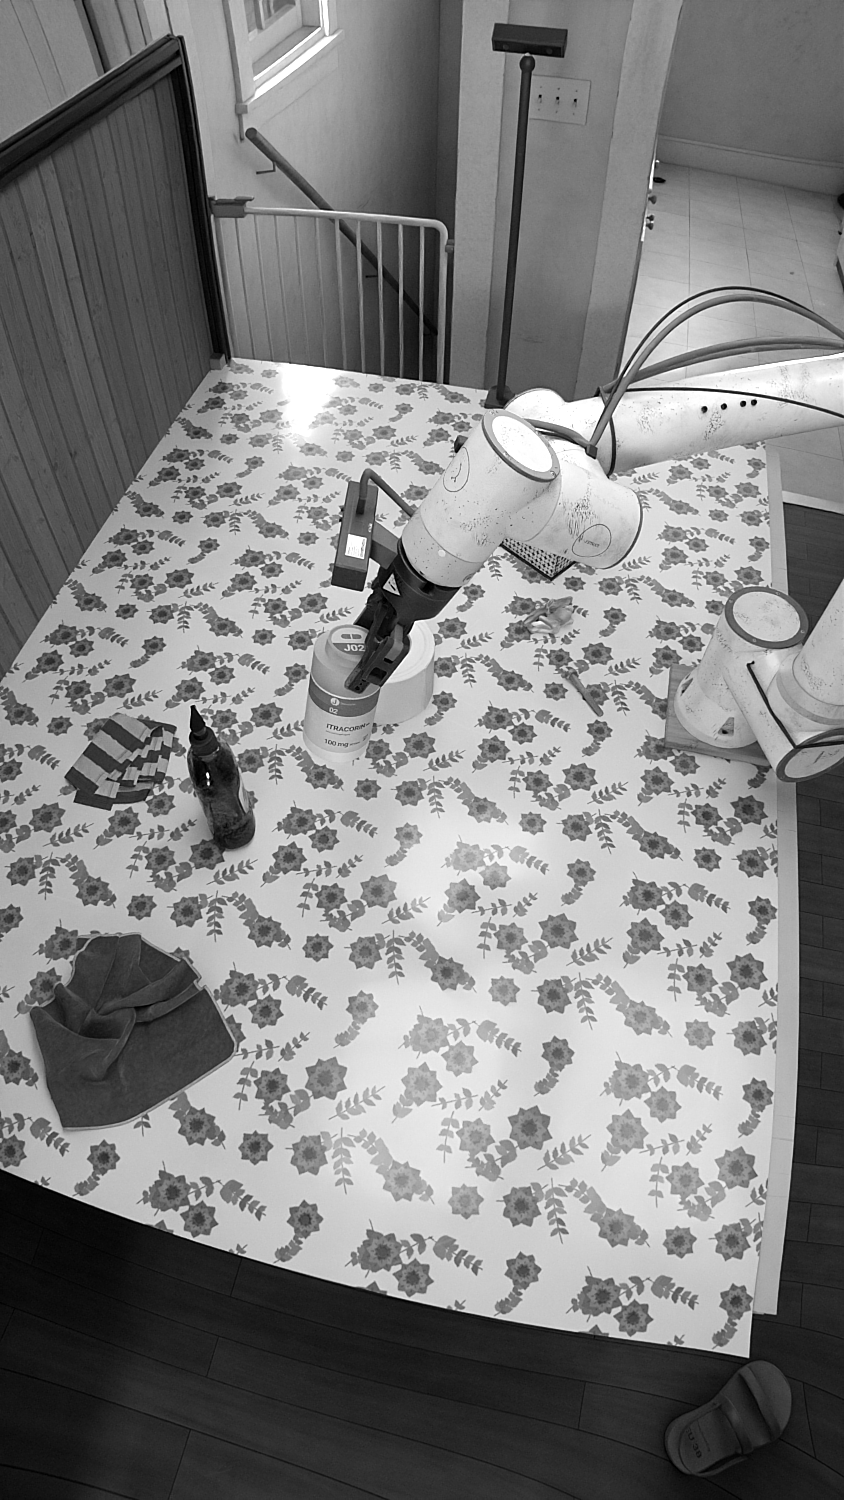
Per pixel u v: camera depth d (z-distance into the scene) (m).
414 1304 1.468
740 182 4.630
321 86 3.017
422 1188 0.940
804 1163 1.609
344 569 0.725
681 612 1.465
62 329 1.304
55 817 1.213
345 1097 0.997
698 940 1.117
